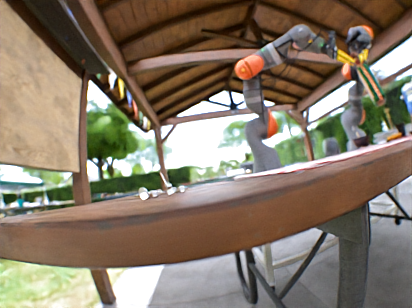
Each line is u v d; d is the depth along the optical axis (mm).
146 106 2744
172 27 1860
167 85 3106
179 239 98
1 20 260
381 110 2208
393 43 1331
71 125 885
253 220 103
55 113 729
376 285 516
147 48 1978
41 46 554
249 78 978
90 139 7806
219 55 1941
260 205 105
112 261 92
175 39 2101
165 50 2208
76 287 975
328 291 658
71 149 868
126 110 3010
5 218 117
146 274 1282
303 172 196
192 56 1908
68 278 1052
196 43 2284
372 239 936
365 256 138
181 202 136
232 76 3802
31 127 546
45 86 634
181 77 3118
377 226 1075
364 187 114
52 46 654
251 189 138
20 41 404
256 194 110
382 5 1130
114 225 97
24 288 708
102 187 8279
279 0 1814
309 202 108
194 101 4500
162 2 1422
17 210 1776
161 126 3944
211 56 1929
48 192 7886
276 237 103
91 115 8787
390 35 1321
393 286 438
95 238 93
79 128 967
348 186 113
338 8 1558
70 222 95
